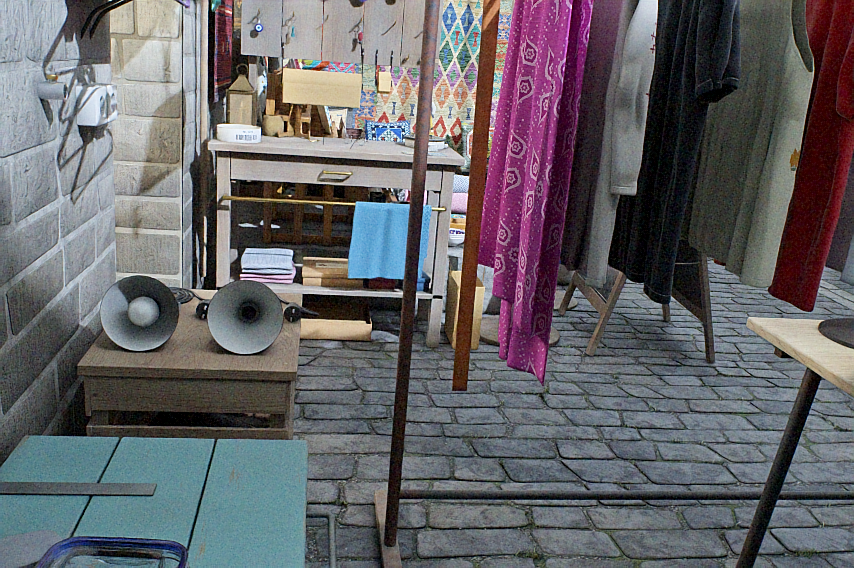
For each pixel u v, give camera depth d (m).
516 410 2.620
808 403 1.228
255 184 4.659
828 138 1.487
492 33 1.497
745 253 1.502
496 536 1.915
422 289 3.080
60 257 1.424
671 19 1.462
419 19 3.105
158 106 2.658
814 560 1.918
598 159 1.490
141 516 1.045
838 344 1.166
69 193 1.469
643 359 3.179
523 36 1.603
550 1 1.391
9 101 1.156
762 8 1.490
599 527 1.989
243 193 4.416
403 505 2.022
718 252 1.630
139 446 1.222
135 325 1.518
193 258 3.067
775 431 2.617
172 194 2.746
